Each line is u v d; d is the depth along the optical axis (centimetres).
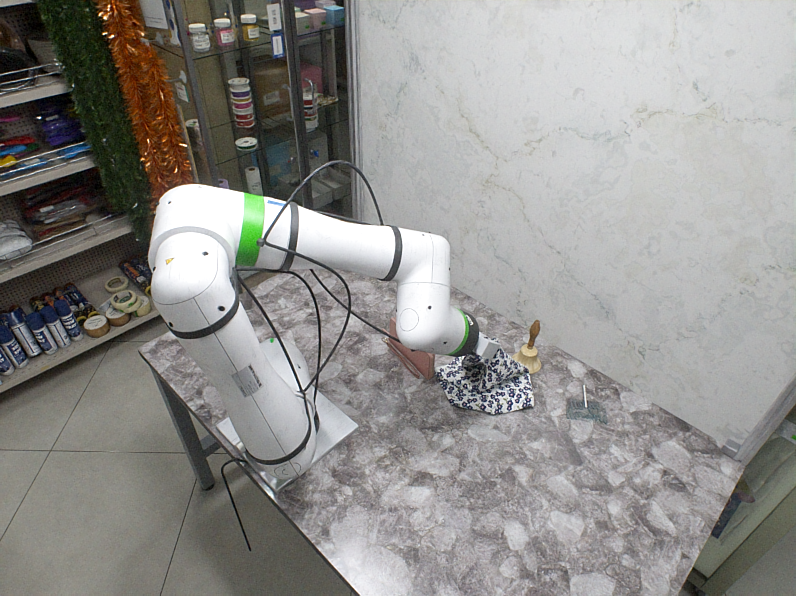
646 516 113.7
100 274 262.4
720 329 115.4
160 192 211.7
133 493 192.7
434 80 139.2
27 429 212.8
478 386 136.3
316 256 92.9
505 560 106.3
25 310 241.5
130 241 267.4
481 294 164.6
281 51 195.6
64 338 222.0
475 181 145.3
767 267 102.9
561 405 136.2
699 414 129.0
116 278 256.6
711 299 113.7
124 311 233.4
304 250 91.2
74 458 203.2
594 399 137.8
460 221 156.4
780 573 174.3
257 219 86.9
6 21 192.3
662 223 113.7
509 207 141.1
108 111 188.4
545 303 147.8
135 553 176.3
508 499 116.3
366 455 124.2
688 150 103.3
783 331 106.2
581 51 109.0
